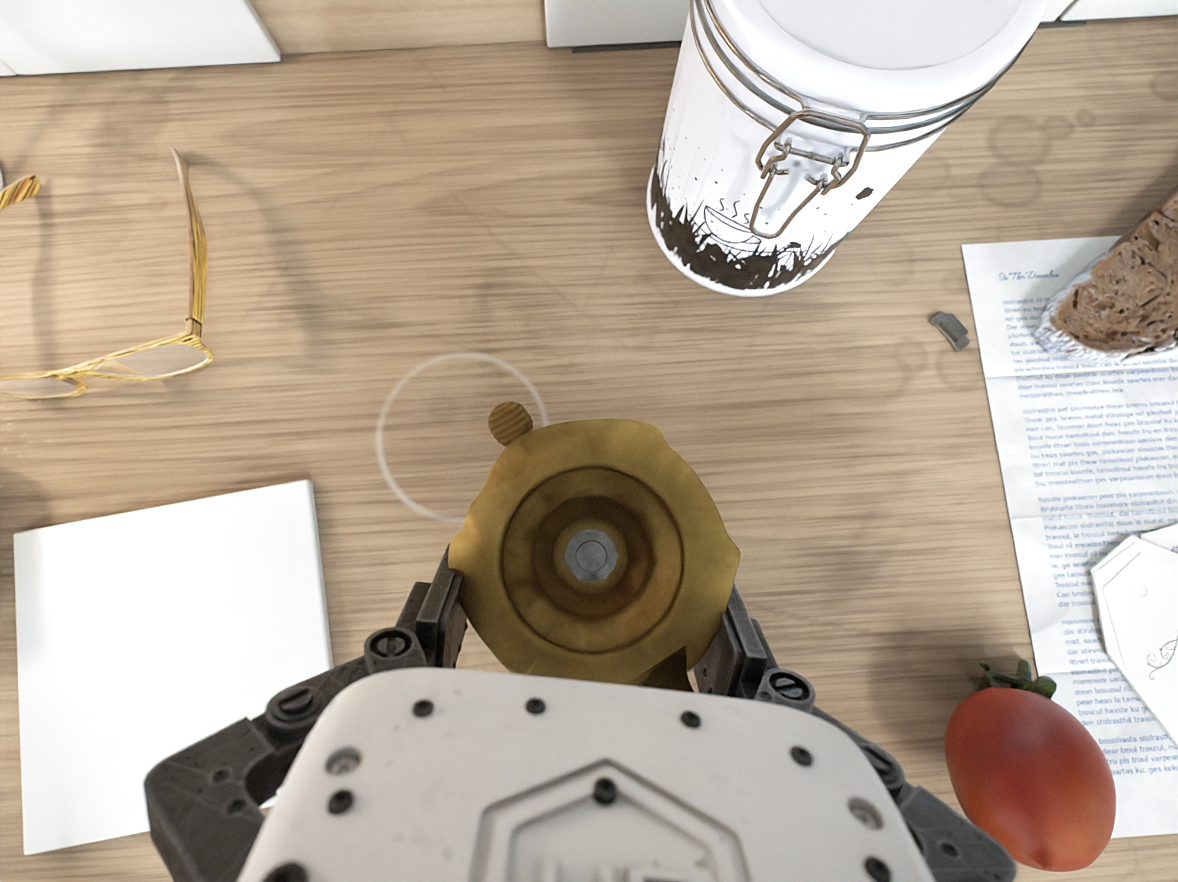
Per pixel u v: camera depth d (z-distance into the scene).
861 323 0.320
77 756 0.278
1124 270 0.310
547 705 0.106
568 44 0.341
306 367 0.315
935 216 0.331
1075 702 0.289
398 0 0.315
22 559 0.292
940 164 0.336
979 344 0.318
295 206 0.330
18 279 0.323
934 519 0.304
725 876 0.081
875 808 0.097
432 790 0.088
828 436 0.310
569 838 0.085
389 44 0.342
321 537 0.301
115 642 0.286
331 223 0.329
